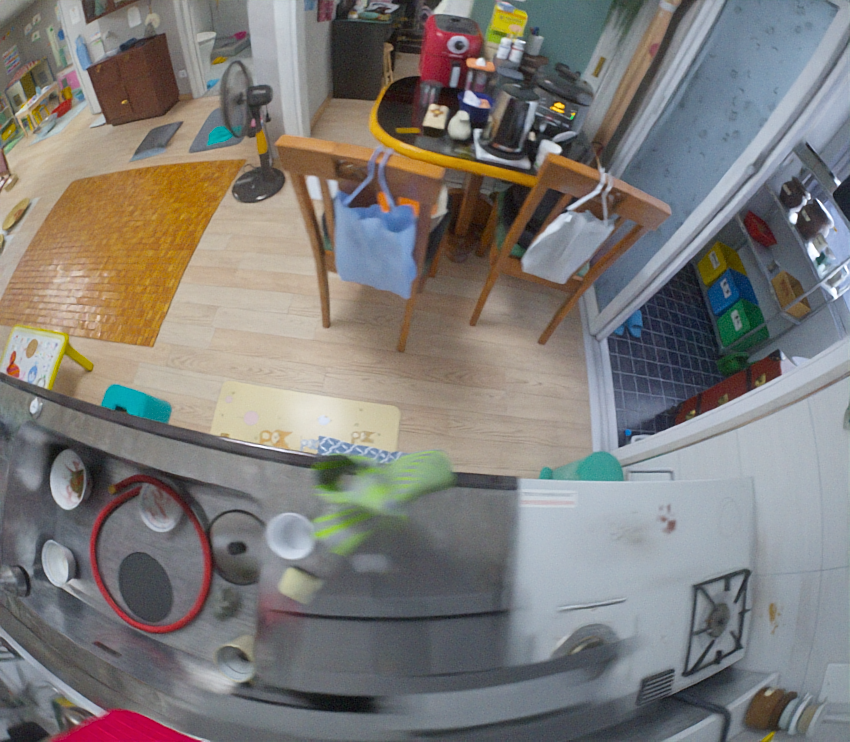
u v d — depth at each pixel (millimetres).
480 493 534
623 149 1415
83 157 1850
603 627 480
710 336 1930
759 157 639
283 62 1268
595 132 1524
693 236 1020
